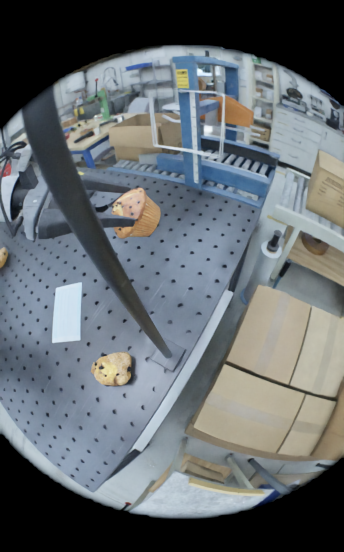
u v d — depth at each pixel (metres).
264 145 2.519
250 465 0.831
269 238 1.636
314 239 1.285
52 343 0.495
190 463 0.710
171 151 1.178
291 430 0.615
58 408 0.402
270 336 0.835
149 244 0.637
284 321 0.863
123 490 0.733
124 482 0.783
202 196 0.736
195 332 0.497
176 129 1.073
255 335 0.845
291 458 0.709
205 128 2.933
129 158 1.247
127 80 2.167
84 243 0.119
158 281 0.571
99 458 0.337
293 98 1.357
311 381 0.713
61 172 0.076
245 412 0.689
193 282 0.564
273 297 0.924
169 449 0.941
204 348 1.026
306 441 0.565
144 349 0.483
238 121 0.818
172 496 0.319
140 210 0.294
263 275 1.063
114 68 1.832
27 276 0.616
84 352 0.482
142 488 0.762
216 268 0.581
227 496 0.305
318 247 1.192
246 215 0.677
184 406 1.081
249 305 0.915
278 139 1.859
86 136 1.073
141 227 0.318
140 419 0.399
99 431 0.379
